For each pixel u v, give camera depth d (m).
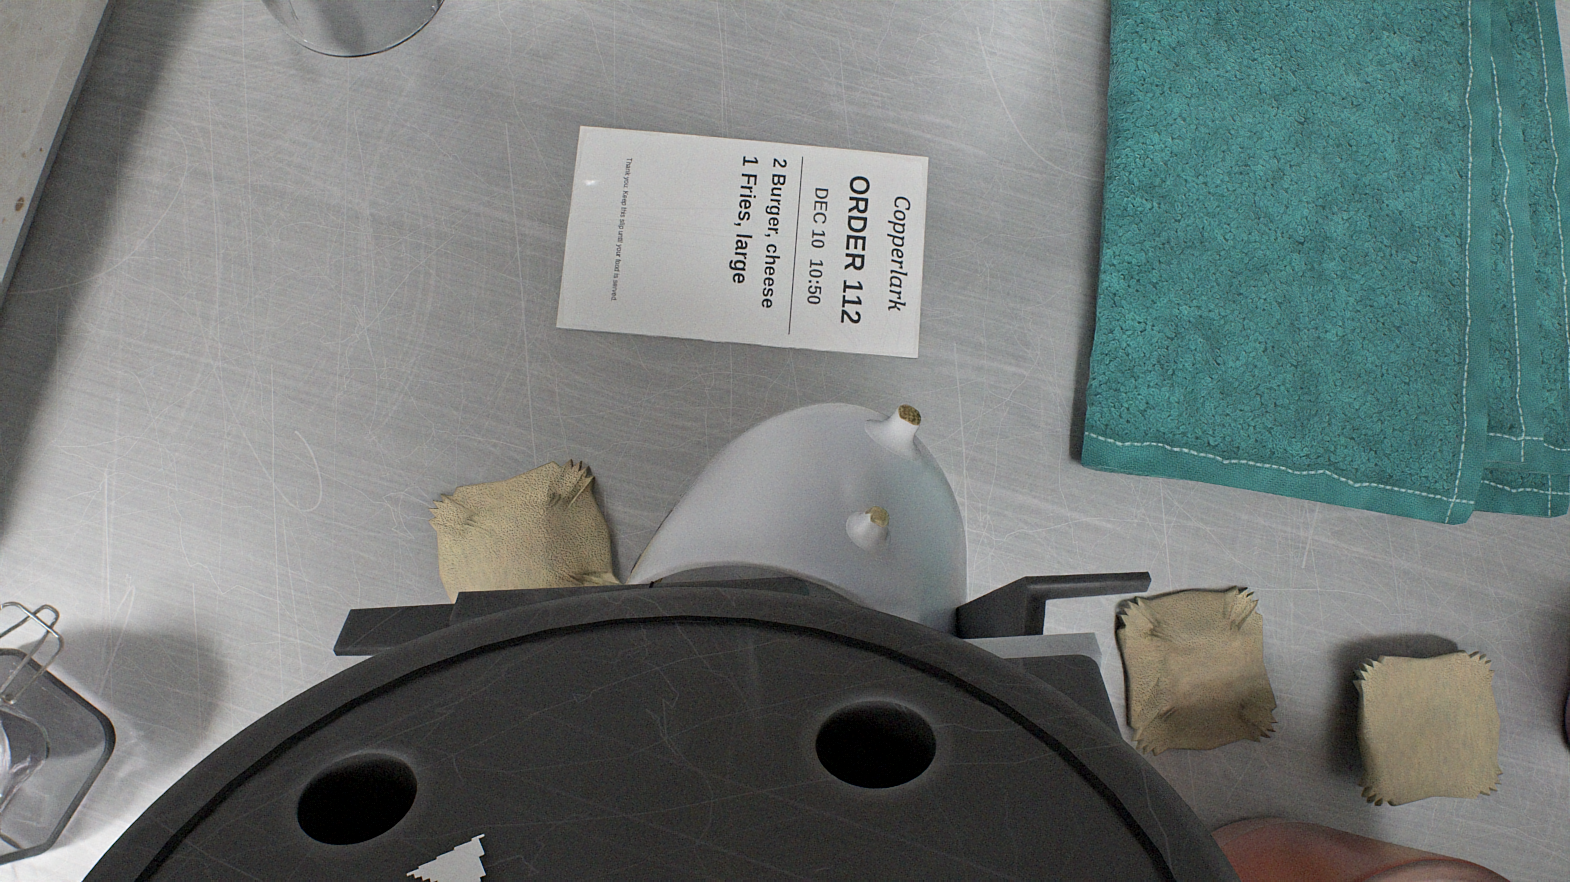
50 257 0.387
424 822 0.061
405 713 0.068
